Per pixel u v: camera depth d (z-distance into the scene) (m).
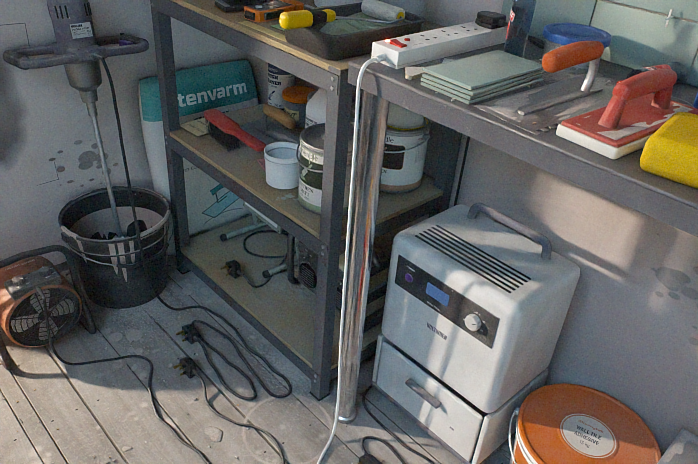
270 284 1.846
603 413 1.351
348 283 1.337
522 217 1.464
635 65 1.152
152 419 1.530
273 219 1.481
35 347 1.704
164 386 1.621
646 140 0.849
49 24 1.620
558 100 0.965
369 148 1.149
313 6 1.511
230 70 1.970
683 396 1.312
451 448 1.454
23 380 1.604
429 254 1.302
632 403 1.410
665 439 1.378
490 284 1.222
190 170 1.965
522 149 0.880
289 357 1.655
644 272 1.283
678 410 1.331
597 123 0.863
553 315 1.303
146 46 1.626
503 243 1.350
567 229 1.384
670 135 0.770
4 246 1.805
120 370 1.656
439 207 1.593
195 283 1.984
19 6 1.555
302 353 1.615
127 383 1.620
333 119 1.196
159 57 1.640
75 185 1.869
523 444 1.281
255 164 1.618
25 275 1.579
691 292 1.223
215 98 1.940
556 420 1.325
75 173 1.852
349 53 1.184
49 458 1.421
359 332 1.405
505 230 1.396
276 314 1.735
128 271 1.773
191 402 1.583
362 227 1.245
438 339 1.355
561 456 1.248
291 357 1.646
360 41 1.187
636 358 1.364
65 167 1.823
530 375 1.383
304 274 1.771
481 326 1.241
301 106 1.793
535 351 1.329
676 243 1.214
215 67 1.948
